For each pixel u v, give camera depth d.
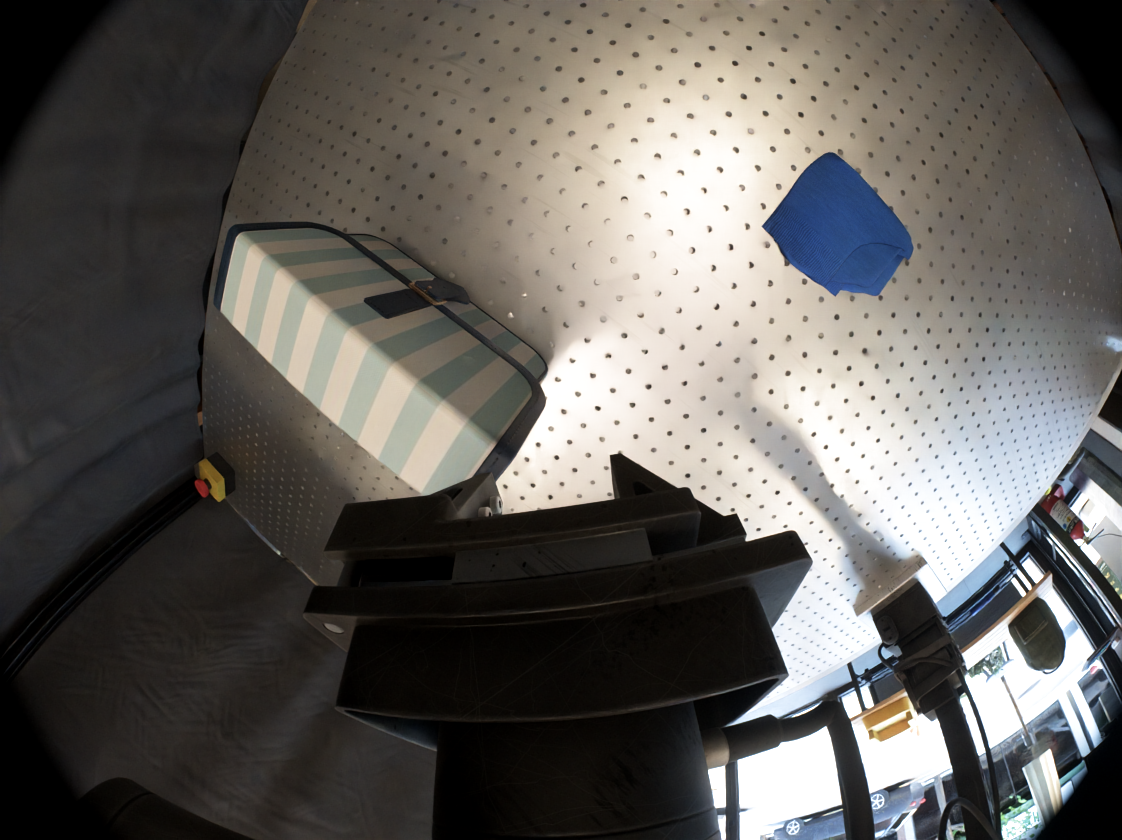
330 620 0.062
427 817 0.427
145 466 0.425
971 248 0.221
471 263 0.342
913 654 0.320
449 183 0.310
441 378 0.218
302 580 0.664
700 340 0.334
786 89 0.216
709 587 0.059
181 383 0.465
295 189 0.330
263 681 0.459
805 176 0.248
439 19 0.229
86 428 0.265
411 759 0.515
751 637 0.051
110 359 0.271
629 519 0.073
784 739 0.062
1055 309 0.196
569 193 0.299
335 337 0.195
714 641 0.053
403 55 0.251
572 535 0.073
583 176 0.291
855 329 0.296
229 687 0.403
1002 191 0.177
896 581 0.400
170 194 0.252
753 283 0.302
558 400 0.387
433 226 0.331
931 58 0.141
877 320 0.286
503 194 0.308
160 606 0.393
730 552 0.062
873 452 0.341
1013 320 0.230
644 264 0.315
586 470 0.416
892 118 0.196
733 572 0.059
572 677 0.052
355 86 0.269
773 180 0.259
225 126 0.259
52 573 0.194
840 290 0.285
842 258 0.265
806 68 0.203
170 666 0.334
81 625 0.224
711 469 0.388
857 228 0.248
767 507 0.394
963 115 0.159
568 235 0.316
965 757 0.139
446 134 0.288
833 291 0.284
